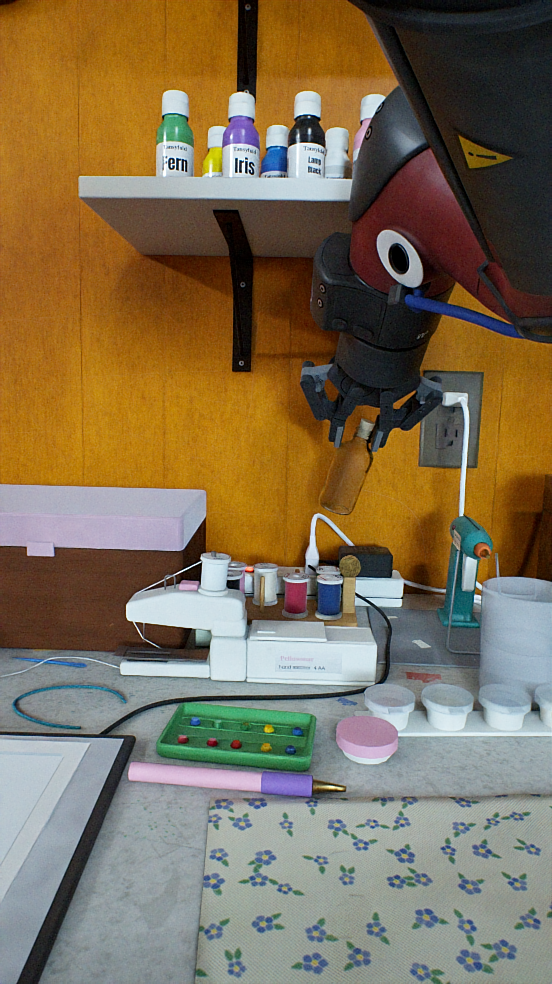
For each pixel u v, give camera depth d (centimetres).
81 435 77.7
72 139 72.8
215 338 75.5
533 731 44.6
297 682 51.7
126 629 56.9
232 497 78.2
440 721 44.5
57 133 72.7
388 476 77.2
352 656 51.3
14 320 75.9
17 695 48.6
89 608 56.6
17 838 31.8
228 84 71.4
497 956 26.4
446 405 73.2
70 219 74.1
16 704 47.2
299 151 58.0
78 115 72.4
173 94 58.0
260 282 74.4
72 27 71.0
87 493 67.2
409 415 61.1
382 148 38.1
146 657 52.8
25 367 76.7
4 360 76.7
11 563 56.1
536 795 37.4
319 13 70.0
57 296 75.4
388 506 77.7
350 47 70.4
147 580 56.2
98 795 35.7
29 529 55.7
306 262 73.9
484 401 75.5
